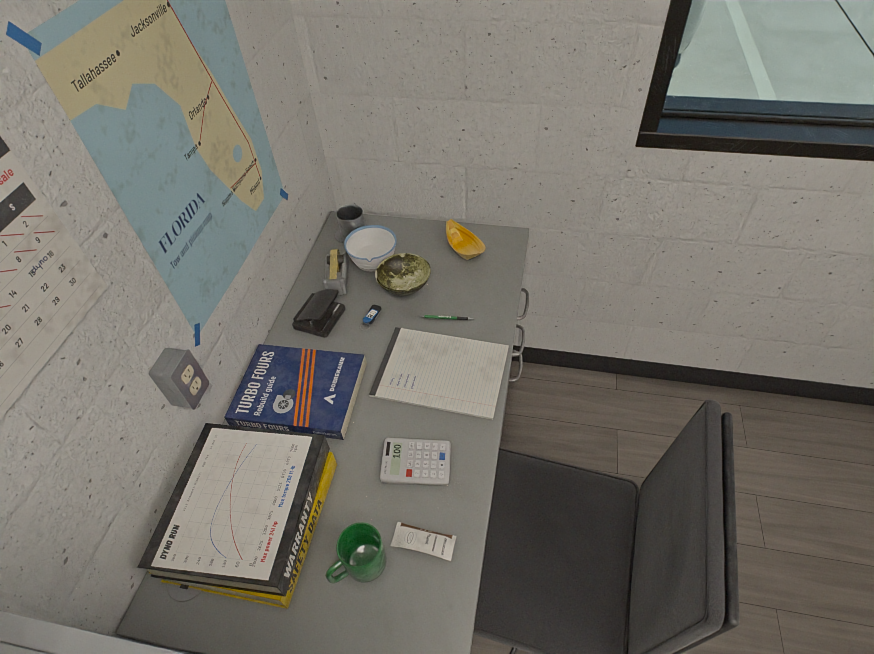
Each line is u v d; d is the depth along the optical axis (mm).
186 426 1165
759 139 1411
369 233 1648
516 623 1240
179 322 1101
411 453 1199
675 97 1565
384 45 1422
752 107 1510
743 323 1897
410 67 1452
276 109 1384
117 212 908
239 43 1193
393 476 1167
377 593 1035
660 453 1993
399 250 1660
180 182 1053
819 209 1528
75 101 802
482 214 1765
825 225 1561
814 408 2081
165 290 1048
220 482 1077
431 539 1072
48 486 836
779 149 1419
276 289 1498
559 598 1263
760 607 1654
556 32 1319
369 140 1641
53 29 755
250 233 1327
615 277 1854
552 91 1427
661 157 1504
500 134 1545
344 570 1042
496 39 1358
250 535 1006
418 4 1332
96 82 835
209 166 1136
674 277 1805
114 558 996
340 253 1664
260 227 1372
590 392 2176
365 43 1427
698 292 1833
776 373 2050
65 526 877
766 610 1648
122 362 959
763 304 1818
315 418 1246
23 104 726
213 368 1241
